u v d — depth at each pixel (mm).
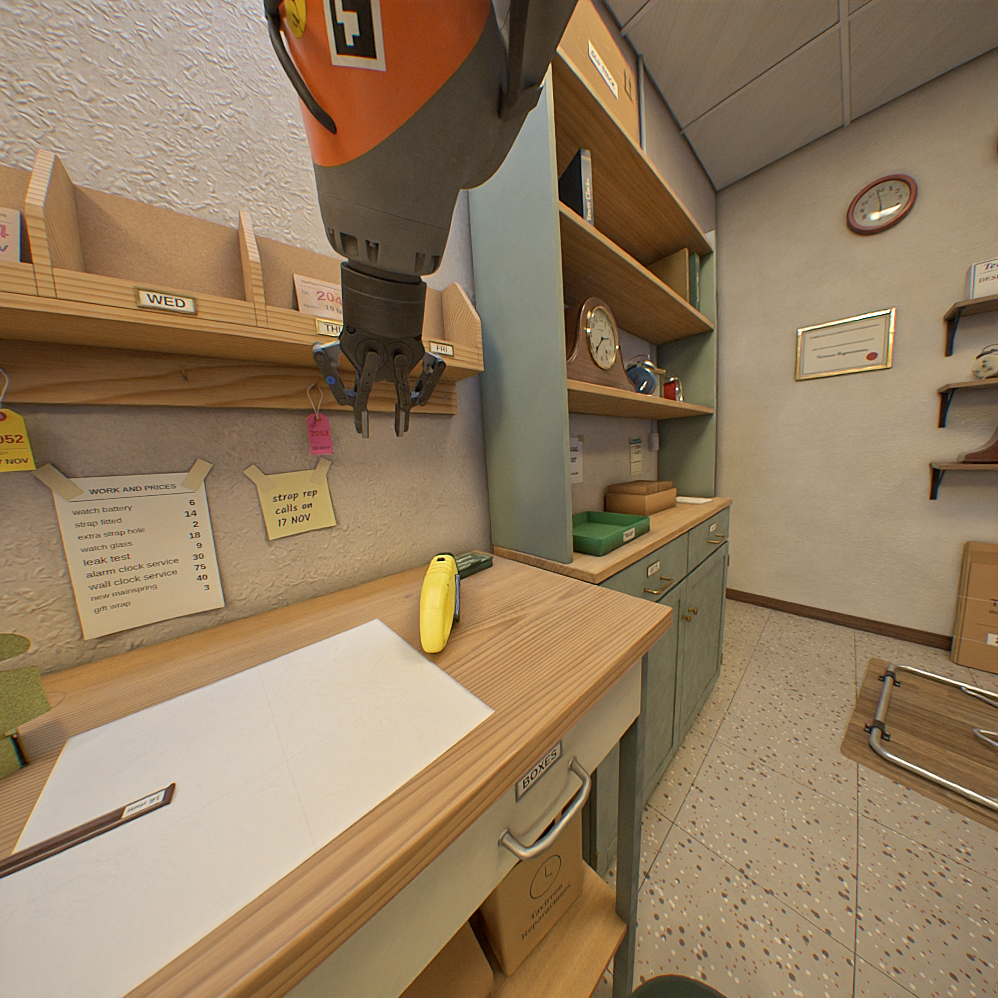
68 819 189
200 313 346
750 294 1880
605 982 600
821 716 1195
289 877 163
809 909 672
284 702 299
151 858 170
